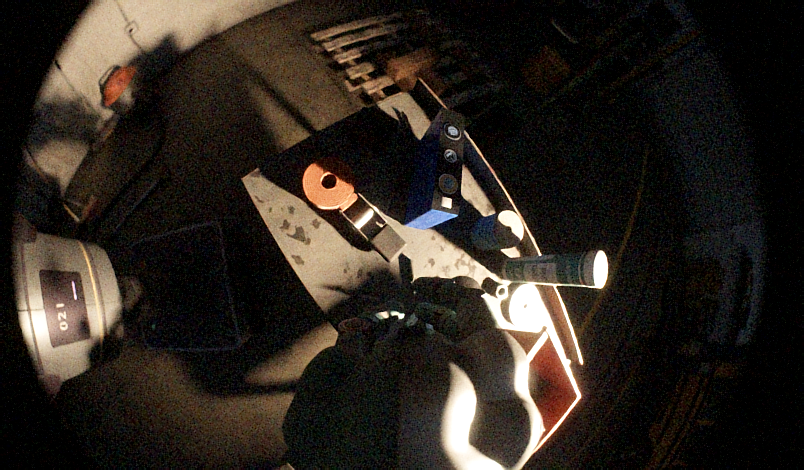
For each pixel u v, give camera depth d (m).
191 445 0.717
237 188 1.054
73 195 0.611
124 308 0.348
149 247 0.667
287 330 1.030
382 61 1.121
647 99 2.483
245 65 1.127
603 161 1.818
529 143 1.515
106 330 0.209
